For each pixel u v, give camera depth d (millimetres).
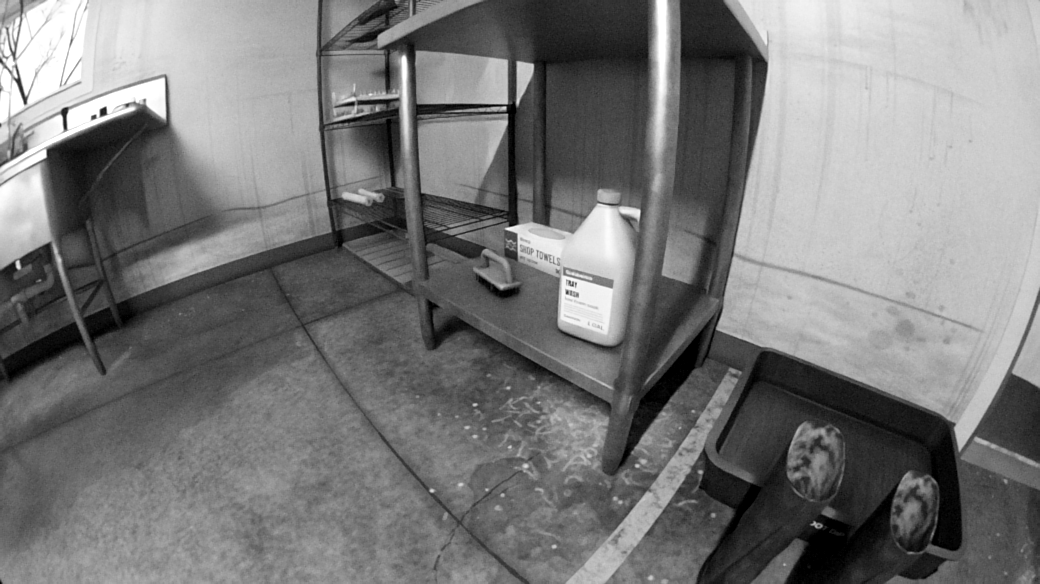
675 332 751
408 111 806
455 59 1436
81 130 478
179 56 990
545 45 825
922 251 513
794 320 819
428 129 1725
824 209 691
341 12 1524
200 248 1400
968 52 247
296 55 1457
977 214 367
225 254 1516
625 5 476
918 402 557
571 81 1092
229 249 1527
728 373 962
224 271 1527
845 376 705
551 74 1135
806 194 715
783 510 282
